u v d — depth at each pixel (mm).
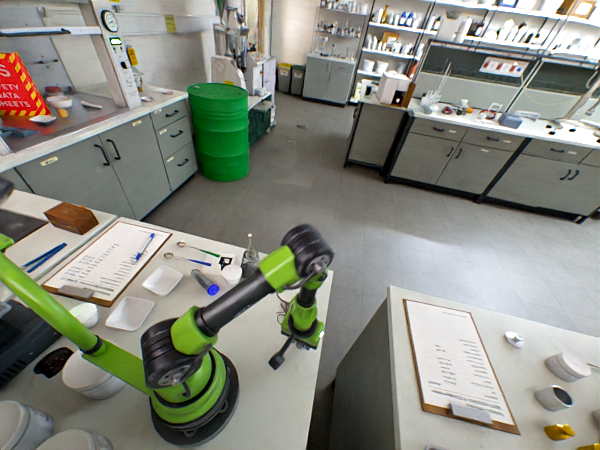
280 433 523
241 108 2396
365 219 2593
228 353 630
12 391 525
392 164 3036
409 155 2917
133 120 1748
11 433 408
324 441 1208
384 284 1981
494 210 3034
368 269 2080
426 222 2681
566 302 2062
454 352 697
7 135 1239
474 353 702
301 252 338
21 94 1390
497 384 647
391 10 4881
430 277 2093
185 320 340
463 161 2823
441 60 2835
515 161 2704
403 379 632
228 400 517
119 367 455
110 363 458
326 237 2316
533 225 2881
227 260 853
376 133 3049
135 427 504
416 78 2991
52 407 514
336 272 2017
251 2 6313
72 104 1570
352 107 5735
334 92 5385
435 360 674
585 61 2530
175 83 3010
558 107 2889
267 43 5529
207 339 340
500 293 2050
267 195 2707
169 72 2872
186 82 3201
